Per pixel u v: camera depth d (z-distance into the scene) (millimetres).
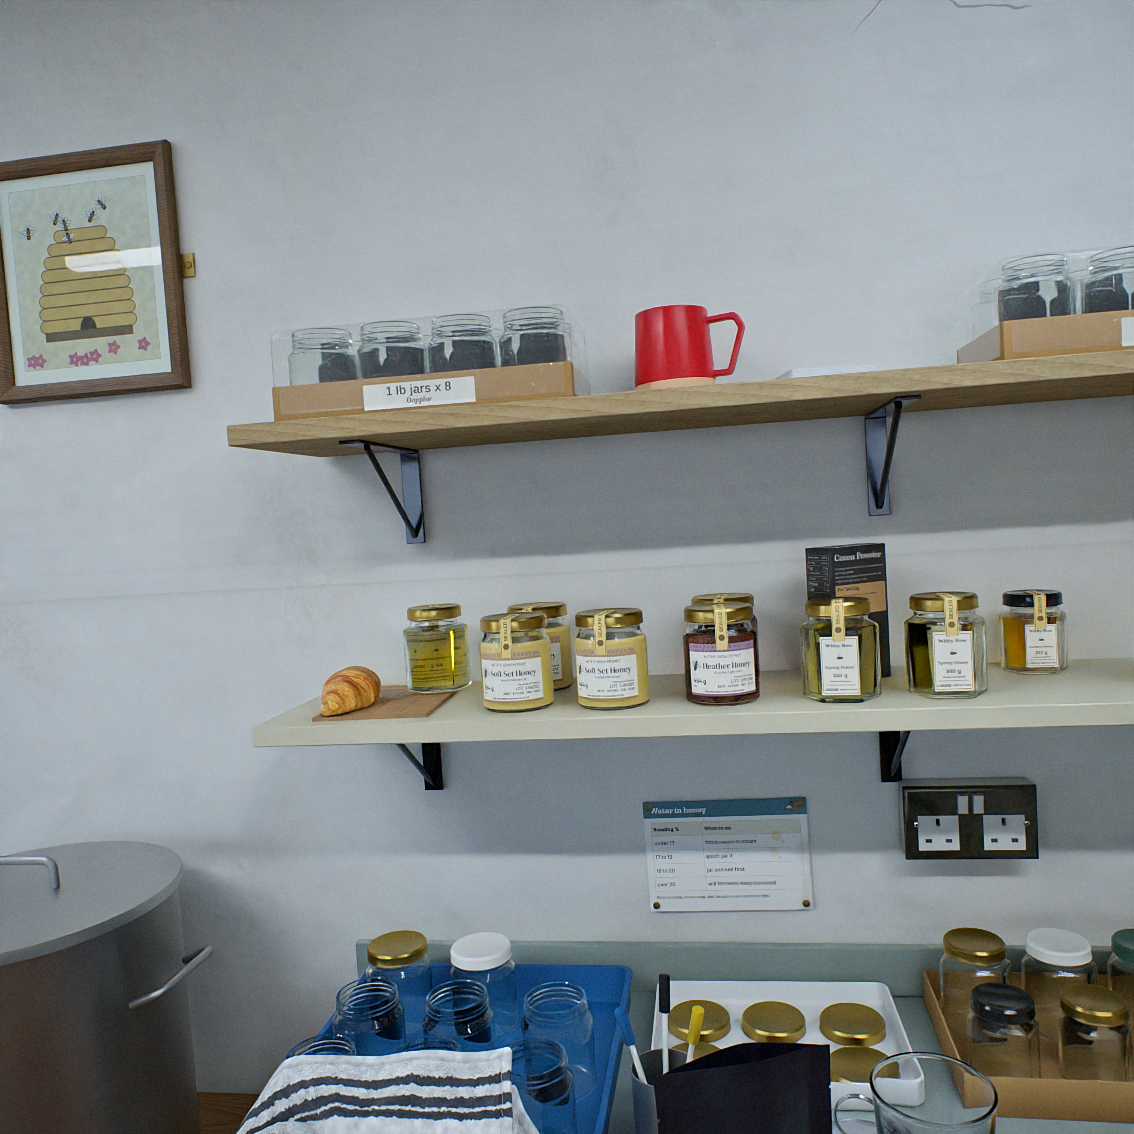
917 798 1083
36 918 985
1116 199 1048
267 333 1213
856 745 1132
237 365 1222
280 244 1202
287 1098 865
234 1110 1247
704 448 1136
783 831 1149
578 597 1173
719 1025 1057
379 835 1234
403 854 1231
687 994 1136
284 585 1232
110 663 1278
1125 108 1040
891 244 1088
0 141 1252
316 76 1180
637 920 1188
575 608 1174
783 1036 1033
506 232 1156
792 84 1093
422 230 1172
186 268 1219
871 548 1031
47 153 1243
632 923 1189
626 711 955
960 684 907
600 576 1167
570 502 1166
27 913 997
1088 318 869
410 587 1206
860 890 1142
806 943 1149
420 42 1157
